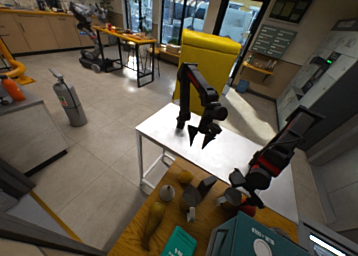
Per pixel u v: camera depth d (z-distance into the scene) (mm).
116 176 1454
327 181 1834
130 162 1606
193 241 454
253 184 432
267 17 2871
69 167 1439
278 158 428
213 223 529
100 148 1677
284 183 740
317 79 2057
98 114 2128
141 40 2472
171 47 3913
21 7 3058
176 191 596
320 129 2042
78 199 1238
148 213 487
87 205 1216
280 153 433
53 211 1143
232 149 865
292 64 3102
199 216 539
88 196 1270
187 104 817
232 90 3813
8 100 1042
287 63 3135
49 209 1148
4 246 234
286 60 3116
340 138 1797
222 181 696
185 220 520
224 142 902
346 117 1823
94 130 1873
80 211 1175
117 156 1635
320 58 2490
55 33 3418
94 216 1166
